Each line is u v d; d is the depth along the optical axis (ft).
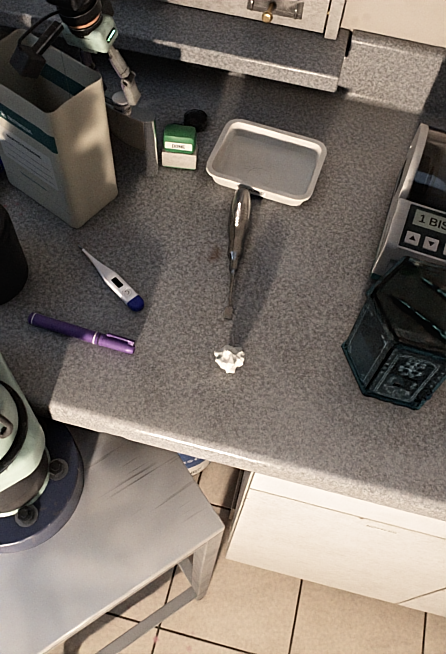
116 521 2.379
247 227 2.545
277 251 2.581
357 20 2.819
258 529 3.347
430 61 2.827
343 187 2.785
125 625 4.477
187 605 4.568
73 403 2.191
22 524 2.204
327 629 4.535
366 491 2.108
